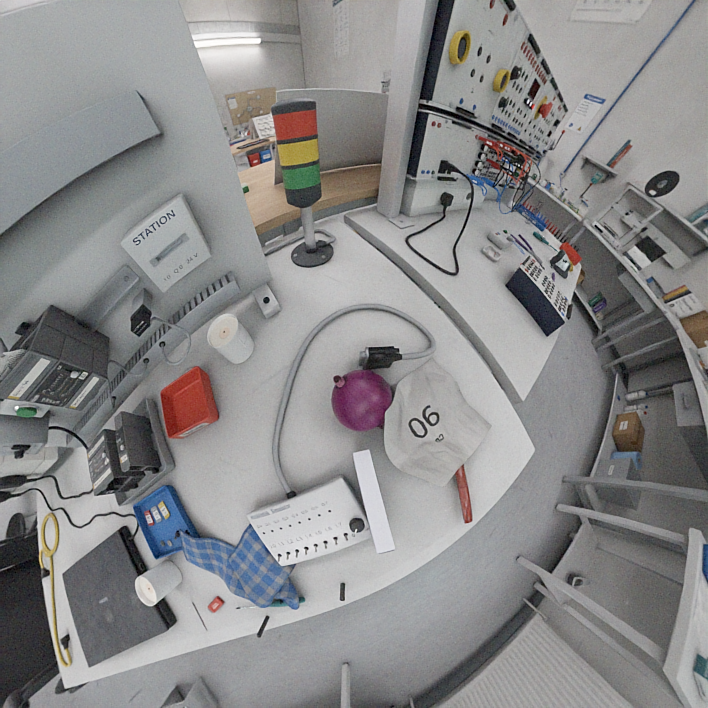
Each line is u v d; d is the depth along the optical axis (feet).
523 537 2.452
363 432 0.946
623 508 1.569
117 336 0.578
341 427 0.952
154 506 0.674
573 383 3.786
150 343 0.763
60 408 0.416
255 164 8.593
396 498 0.837
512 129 0.688
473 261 1.378
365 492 0.697
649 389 2.399
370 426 0.792
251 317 1.144
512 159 0.921
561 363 3.999
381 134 1.158
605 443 2.527
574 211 2.809
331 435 0.938
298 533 0.669
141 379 0.896
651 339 2.602
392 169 1.061
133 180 0.236
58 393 0.278
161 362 1.035
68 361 0.280
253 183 1.608
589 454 2.978
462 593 2.077
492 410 0.980
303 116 0.388
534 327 1.191
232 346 0.893
